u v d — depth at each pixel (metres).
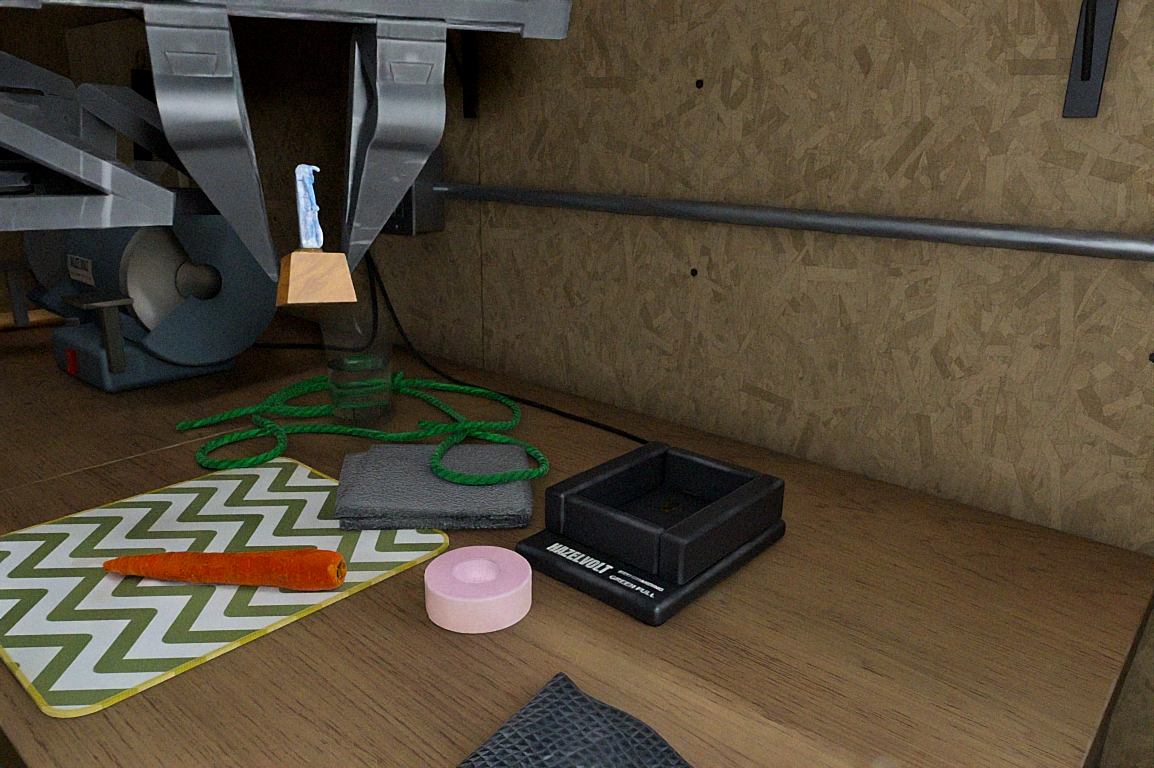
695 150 0.809
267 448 0.804
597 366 0.955
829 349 0.761
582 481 0.614
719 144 0.791
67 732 0.424
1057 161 0.610
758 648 0.501
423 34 0.228
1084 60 0.574
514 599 0.516
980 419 0.685
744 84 0.761
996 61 0.622
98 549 0.601
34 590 0.547
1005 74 0.620
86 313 1.109
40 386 0.984
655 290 0.877
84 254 0.964
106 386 0.948
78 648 0.487
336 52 1.154
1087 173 0.599
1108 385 0.619
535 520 0.662
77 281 0.997
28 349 1.145
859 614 0.538
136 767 0.402
